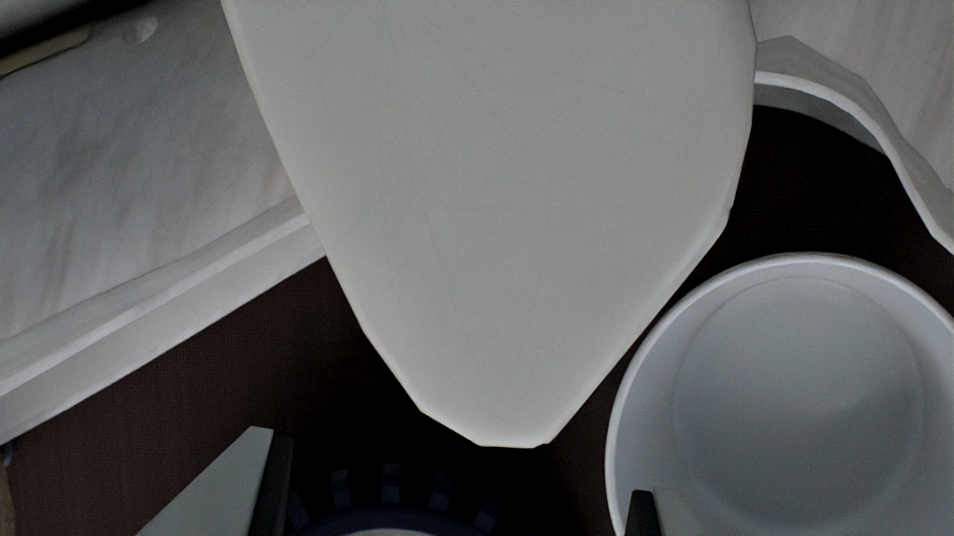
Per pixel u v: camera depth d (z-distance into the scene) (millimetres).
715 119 299
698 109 299
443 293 308
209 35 339
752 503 405
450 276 308
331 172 310
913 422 396
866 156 393
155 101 336
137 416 423
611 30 299
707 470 404
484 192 305
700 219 302
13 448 425
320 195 312
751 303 397
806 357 398
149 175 332
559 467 412
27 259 331
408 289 309
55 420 425
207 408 420
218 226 331
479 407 311
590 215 304
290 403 417
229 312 408
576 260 305
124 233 331
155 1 354
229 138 332
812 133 394
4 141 339
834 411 399
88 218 332
